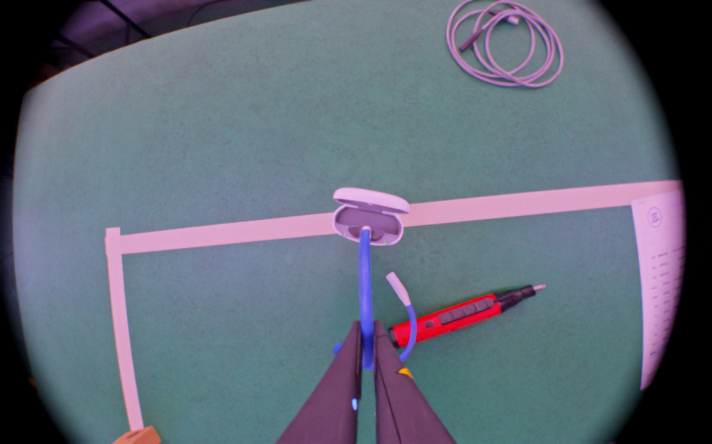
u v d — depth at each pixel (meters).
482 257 0.405
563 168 0.392
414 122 0.417
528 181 0.398
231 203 0.447
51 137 0.495
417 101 0.417
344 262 0.427
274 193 0.440
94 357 0.477
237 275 0.445
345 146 0.428
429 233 0.413
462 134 0.409
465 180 0.409
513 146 0.401
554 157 0.394
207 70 0.455
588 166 0.388
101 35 1.377
